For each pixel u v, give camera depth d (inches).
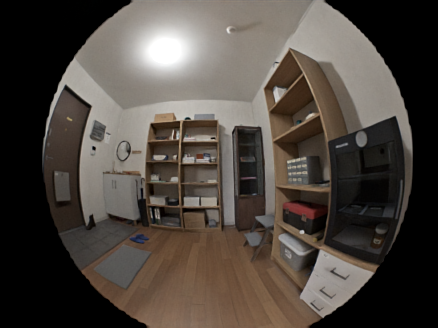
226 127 87.85
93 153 45.58
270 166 67.14
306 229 23.97
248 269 30.97
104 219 48.14
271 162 65.92
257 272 28.58
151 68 46.11
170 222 63.33
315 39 18.31
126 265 20.19
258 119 82.43
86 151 38.77
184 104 85.89
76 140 29.16
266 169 72.37
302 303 8.98
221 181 82.14
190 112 85.67
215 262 36.16
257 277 25.86
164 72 52.49
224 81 68.30
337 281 5.71
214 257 39.77
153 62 42.25
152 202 64.07
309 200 34.79
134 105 76.94
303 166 31.11
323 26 10.94
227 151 85.52
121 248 28.70
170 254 37.82
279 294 15.79
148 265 26.09
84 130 34.65
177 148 80.55
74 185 26.41
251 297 16.88
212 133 85.45
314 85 19.84
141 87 59.15
